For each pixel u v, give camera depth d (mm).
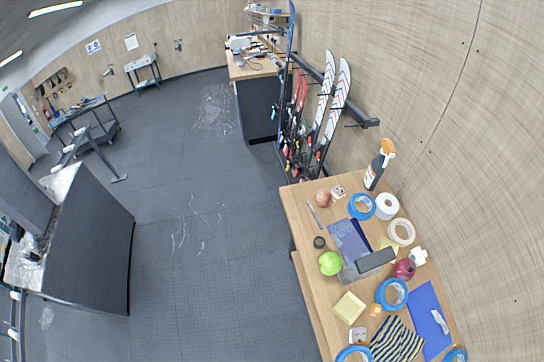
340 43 874
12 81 1520
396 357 366
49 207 727
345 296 535
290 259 1482
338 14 778
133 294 1266
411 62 497
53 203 770
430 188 563
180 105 3236
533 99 135
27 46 1352
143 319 1138
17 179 477
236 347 1064
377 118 785
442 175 499
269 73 1713
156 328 1105
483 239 340
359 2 595
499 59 190
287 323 1178
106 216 1260
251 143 2365
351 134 1055
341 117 1119
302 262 634
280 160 2095
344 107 861
